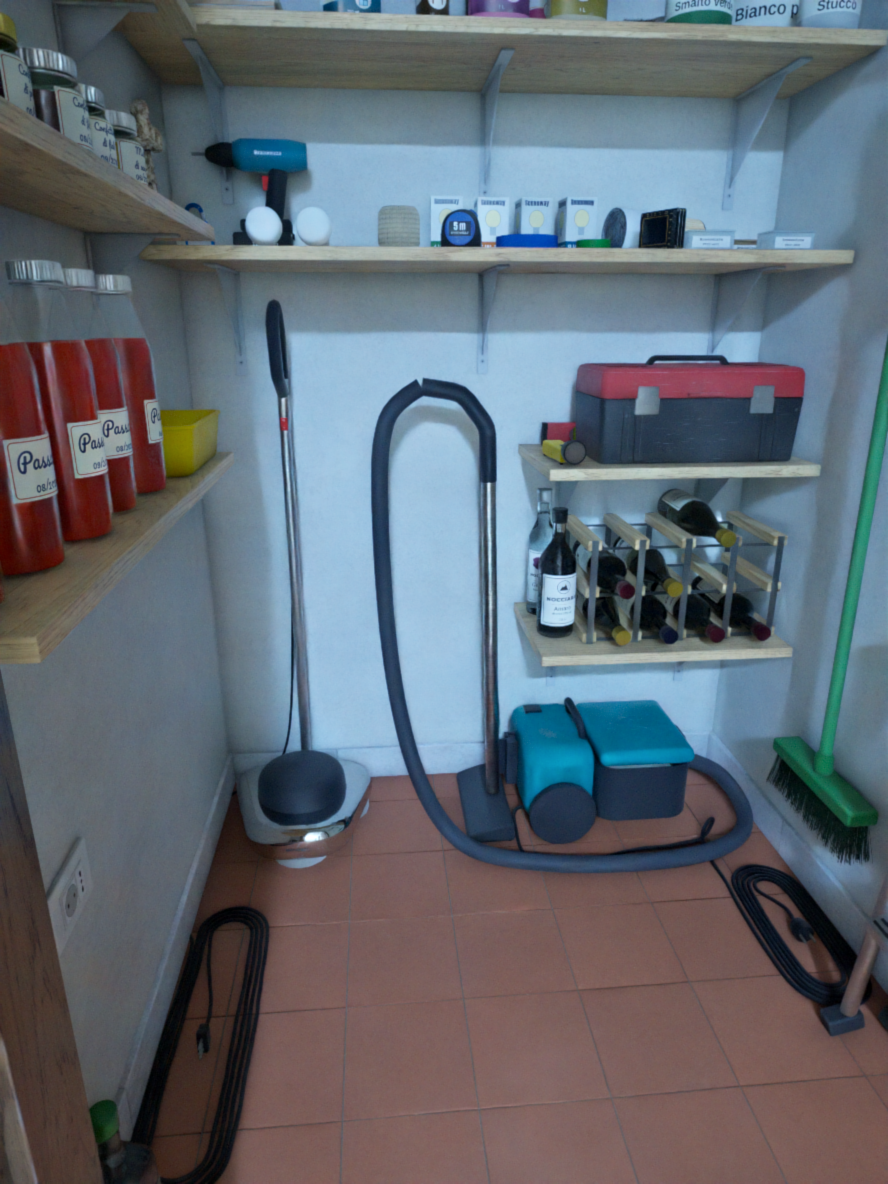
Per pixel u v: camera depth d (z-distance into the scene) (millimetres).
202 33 1222
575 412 1655
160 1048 1242
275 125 1522
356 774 1824
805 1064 1221
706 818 1828
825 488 1504
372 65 1375
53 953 500
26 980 462
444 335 1676
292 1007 1324
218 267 1412
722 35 1251
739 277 1594
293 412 1699
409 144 1553
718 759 1995
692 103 1575
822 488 1514
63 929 906
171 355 1506
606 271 1594
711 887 1604
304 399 1692
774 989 1359
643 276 1674
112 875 1096
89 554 707
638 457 1497
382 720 1958
